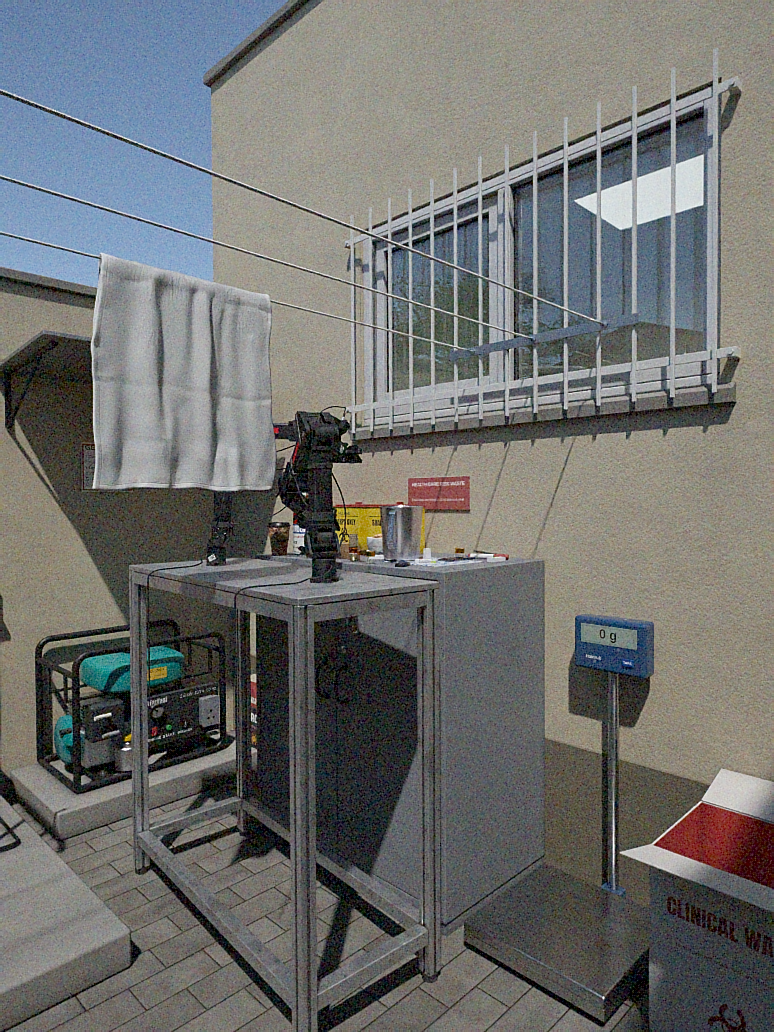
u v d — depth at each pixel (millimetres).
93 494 2959
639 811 1937
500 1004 1574
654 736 1904
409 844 1899
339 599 1443
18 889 1881
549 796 2148
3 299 2696
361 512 2488
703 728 1808
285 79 3061
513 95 2196
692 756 1830
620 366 1914
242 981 1654
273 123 3133
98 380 1370
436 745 1641
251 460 1636
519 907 1817
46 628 2826
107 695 2771
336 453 2162
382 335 2696
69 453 2884
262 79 3188
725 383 1746
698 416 1801
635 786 1944
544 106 2115
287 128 3058
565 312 2023
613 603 1984
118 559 3041
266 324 1659
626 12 1920
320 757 2176
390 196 2603
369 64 2671
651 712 1909
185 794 2677
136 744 2115
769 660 1691
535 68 2135
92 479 2948
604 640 1910
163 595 3198
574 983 1536
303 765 1388
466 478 2356
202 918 1905
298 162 3006
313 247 2942
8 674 2724
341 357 2825
